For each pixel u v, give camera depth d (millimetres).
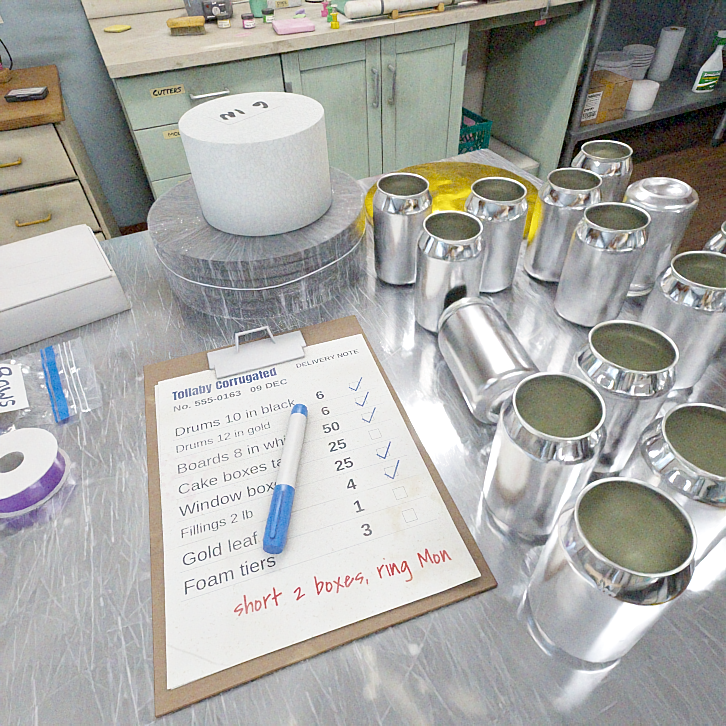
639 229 467
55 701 319
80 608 357
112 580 370
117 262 676
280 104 563
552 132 2377
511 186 552
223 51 1538
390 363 518
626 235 467
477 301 491
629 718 300
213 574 365
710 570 358
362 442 443
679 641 327
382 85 1821
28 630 349
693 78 2900
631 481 280
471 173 793
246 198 528
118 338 564
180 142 1666
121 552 385
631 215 502
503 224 524
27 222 1682
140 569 375
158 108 1582
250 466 430
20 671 332
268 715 308
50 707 317
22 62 1911
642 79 2839
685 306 412
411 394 486
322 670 323
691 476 289
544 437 309
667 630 332
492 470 365
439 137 2051
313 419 464
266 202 532
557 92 2279
